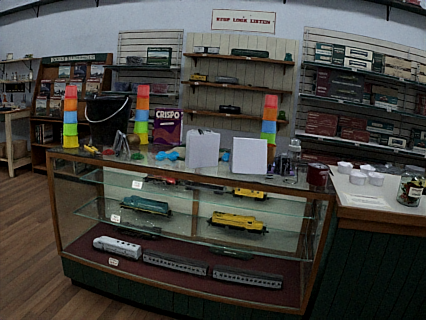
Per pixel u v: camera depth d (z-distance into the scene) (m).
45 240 2.302
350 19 2.750
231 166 1.392
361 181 1.443
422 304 1.228
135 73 3.441
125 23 3.325
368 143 2.784
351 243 1.255
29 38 3.695
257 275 1.565
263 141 1.374
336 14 2.774
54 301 1.635
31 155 3.766
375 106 2.600
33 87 3.869
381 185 1.473
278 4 2.894
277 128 3.229
